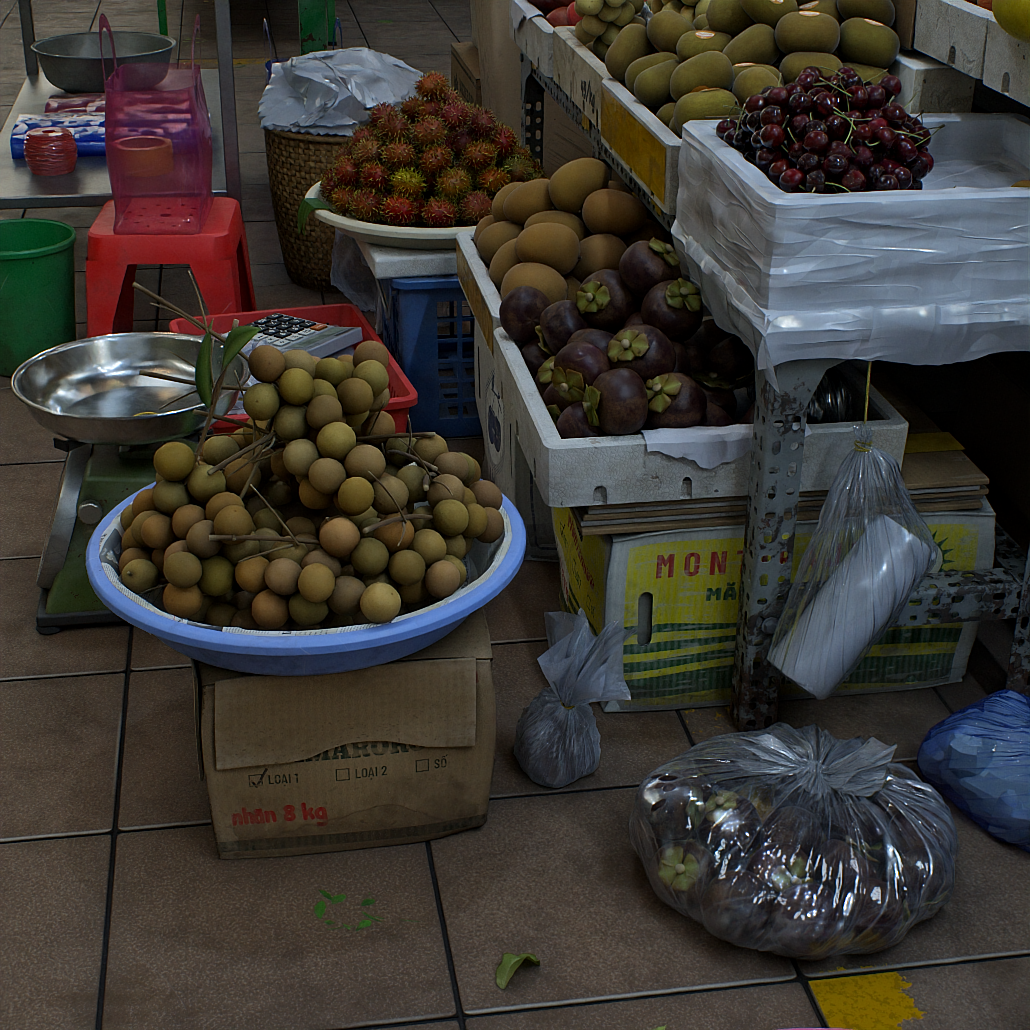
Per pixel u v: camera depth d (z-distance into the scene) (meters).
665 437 1.646
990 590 1.738
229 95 2.735
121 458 1.930
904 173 1.551
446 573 1.454
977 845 1.596
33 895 1.513
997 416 2.013
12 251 2.547
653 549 1.712
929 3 1.813
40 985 1.407
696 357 1.825
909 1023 1.378
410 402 2.200
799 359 1.575
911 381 2.696
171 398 1.980
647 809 1.476
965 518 1.756
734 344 1.791
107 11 5.808
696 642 1.773
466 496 1.551
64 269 2.621
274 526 1.527
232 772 1.515
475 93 3.436
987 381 2.046
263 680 1.469
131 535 1.545
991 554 1.781
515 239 2.047
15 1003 1.388
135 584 1.483
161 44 3.574
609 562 1.710
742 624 1.728
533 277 1.958
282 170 2.978
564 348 1.704
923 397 2.634
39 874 1.540
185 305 2.995
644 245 1.790
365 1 6.065
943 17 1.780
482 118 2.386
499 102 3.114
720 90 1.807
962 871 1.560
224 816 1.537
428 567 1.481
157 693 1.823
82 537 1.902
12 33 5.407
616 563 1.711
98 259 2.540
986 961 1.448
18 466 2.359
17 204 2.759
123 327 2.839
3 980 1.412
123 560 1.511
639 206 2.013
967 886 1.540
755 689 1.742
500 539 1.584
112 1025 1.366
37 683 1.839
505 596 2.030
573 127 3.155
